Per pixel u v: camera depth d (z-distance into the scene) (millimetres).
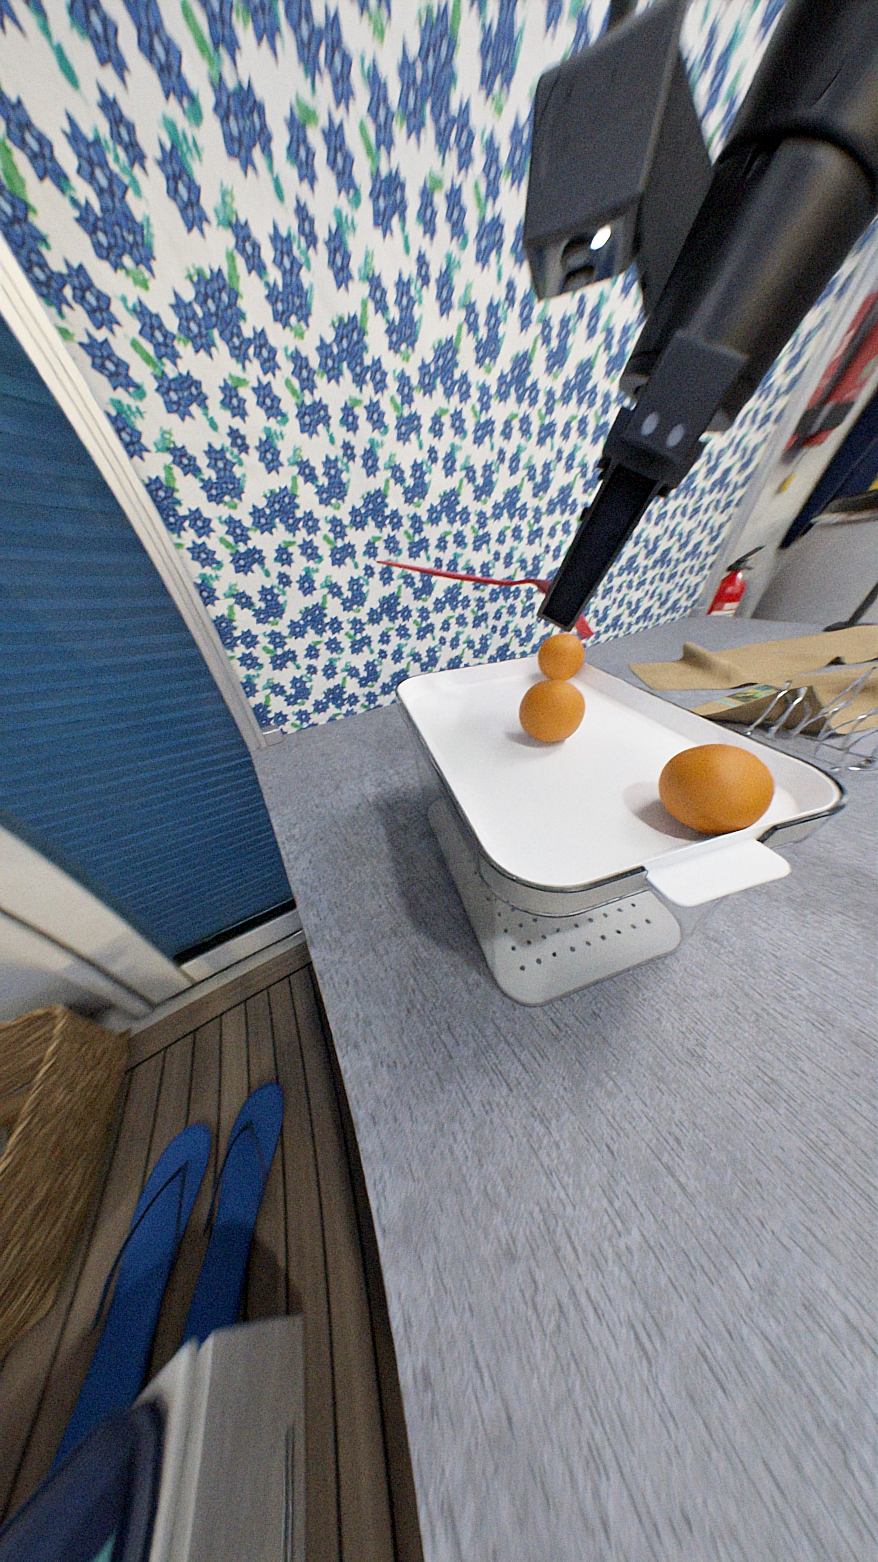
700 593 1180
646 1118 234
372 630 656
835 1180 223
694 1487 172
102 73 368
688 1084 246
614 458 157
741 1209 212
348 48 419
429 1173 219
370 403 510
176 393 427
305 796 510
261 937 1044
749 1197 215
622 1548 167
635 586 992
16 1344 669
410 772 547
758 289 145
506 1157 222
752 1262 202
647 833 206
